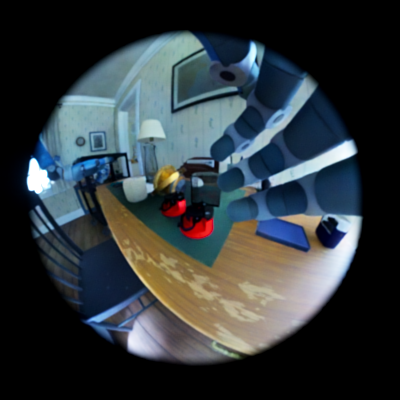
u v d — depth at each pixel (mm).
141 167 1190
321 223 101
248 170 81
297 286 53
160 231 160
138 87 716
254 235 145
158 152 918
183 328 293
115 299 178
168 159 870
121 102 1074
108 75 532
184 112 601
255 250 117
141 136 558
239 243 133
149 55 439
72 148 915
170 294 70
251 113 52
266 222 161
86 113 876
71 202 1097
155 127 574
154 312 367
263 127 56
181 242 139
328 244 71
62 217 931
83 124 926
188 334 262
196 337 243
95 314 101
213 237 148
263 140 415
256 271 87
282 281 66
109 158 400
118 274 271
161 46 327
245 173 83
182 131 678
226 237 146
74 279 346
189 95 508
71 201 1096
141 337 198
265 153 61
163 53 383
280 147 51
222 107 455
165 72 497
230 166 428
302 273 64
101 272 252
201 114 544
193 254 119
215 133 552
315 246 90
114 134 1561
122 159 1609
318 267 59
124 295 202
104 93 863
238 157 534
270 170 64
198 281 85
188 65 381
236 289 73
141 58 467
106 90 816
